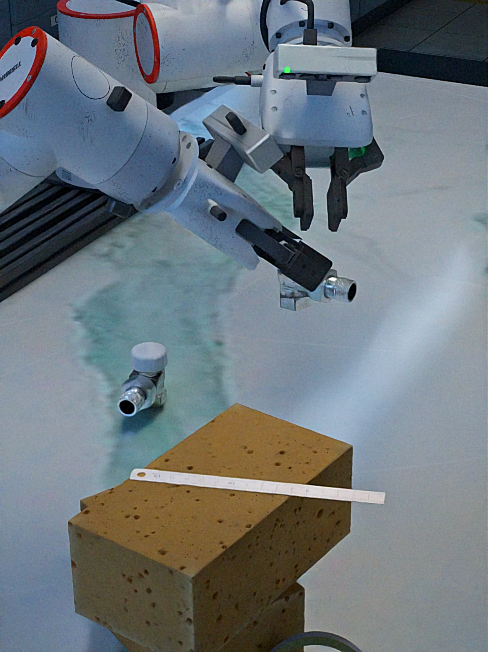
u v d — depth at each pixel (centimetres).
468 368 141.6
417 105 214.0
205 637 87.2
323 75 125.4
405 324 150.2
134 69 171.1
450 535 116.6
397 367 141.9
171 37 139.2
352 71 125.2
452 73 516.9
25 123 104.5
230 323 150.8
